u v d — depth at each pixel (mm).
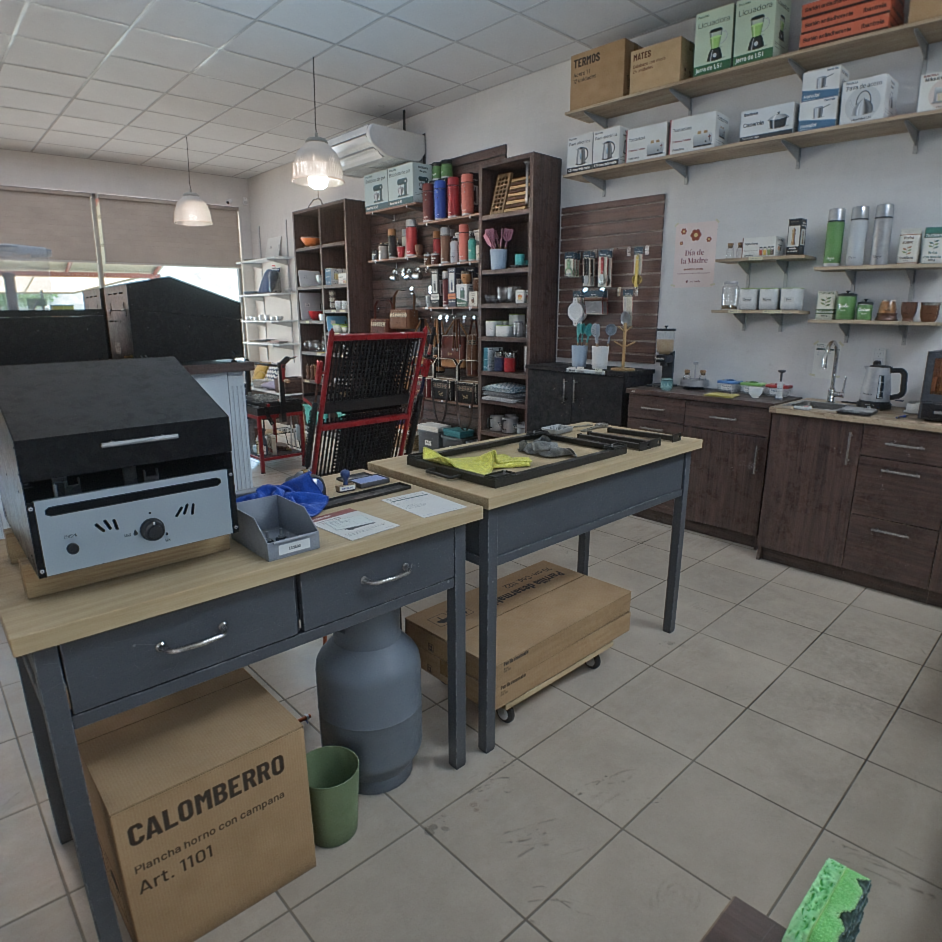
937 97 2804
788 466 3356
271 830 1454
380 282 6689
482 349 5315
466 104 5380
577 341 4539
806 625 2818
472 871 1560
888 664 2484
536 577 2634
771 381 3905
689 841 1645
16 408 1089
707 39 3530
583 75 4168
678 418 3956
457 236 5569
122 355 2640
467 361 5660
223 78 4868
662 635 2743
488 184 5024
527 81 4866
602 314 4679
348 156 5819
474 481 1888
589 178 4398
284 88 5126
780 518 3435
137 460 1142
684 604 3039
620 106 4128
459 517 1668
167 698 1560
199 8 3704
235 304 2750
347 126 6222
